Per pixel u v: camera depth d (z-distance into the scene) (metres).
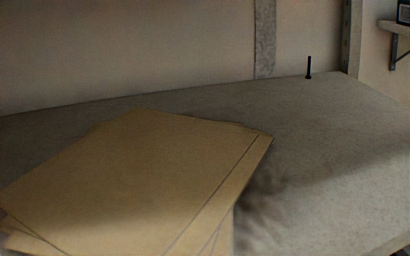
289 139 0.444
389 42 0.775
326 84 0.651
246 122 0.500
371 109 0.526
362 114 0.508
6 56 0.547
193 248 0.257
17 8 0.517
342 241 0.261
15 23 0.528
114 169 0.364
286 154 0.409
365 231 0.267
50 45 0.567
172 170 0.360
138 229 0.274
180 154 0.390
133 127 0.463
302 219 0.296
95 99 0.635
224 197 0.319
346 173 0.359
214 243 0.265
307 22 0.687
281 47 0.695
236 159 0.378
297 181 0.354
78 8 0.554
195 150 0.398
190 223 0.282
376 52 0.774
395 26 0.666
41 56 0.570
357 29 0.676
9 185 0.332
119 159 0.384
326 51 0.730
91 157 0.387
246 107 0.553
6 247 0.252
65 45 0.576
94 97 0.633
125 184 0.337
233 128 0.453
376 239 0.254
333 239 0.265
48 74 0.588
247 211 0.315
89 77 0.614
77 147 0.413
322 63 0.740
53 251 0.255
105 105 0.590
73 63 0.594
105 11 0.571
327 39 0.718
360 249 0.247
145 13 0.593
